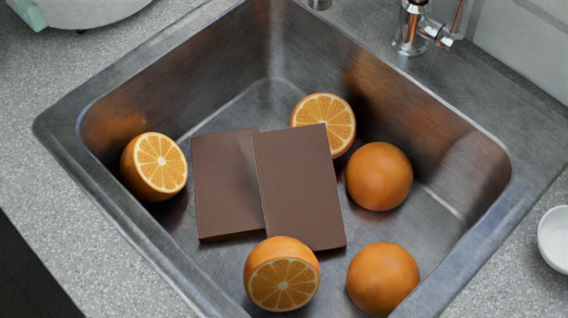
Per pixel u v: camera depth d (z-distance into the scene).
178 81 0.928
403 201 0.932
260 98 1.047
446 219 0.913
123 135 0.905
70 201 0.744
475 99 0.815
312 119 0.933
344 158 0.977
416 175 0.945
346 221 0.915
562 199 0.730
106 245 0.710
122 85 0.849
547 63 0.797
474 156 0.826
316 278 0.801
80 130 0.813
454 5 0.863
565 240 0.690
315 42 0.949
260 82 1.065
